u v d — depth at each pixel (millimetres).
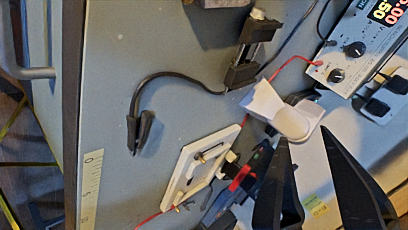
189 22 152
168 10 134
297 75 429
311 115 284
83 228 236
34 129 952
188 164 285
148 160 239
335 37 370
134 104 159
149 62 151
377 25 327
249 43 184
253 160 617
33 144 996
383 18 320
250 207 964
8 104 811
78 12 104
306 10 267
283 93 443
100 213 241
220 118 301
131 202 279
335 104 654
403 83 485
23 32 264
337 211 712
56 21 170
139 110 176
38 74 188
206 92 230
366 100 547
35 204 1214
